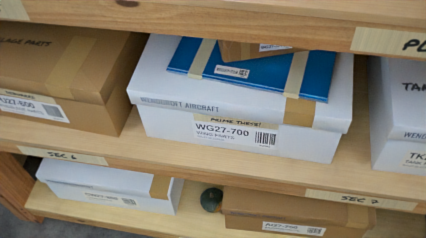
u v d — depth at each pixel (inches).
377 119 29.97
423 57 17.99
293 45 18.95
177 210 46.63
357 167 30.19
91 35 30.81
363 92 34.13
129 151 31.95
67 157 33.87
